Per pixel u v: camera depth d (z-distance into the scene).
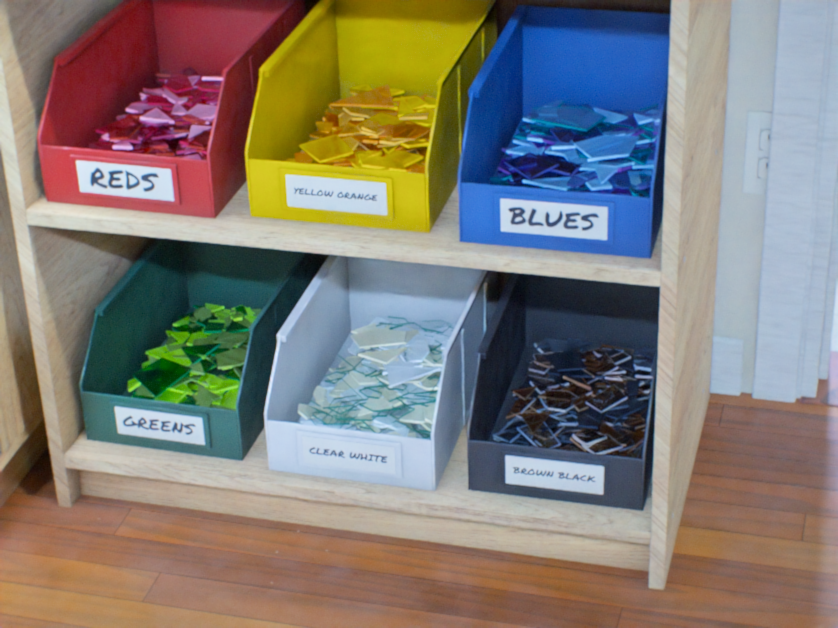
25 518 2.279
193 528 2.249
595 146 2.050
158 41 2.350
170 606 2.118
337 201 2.011
